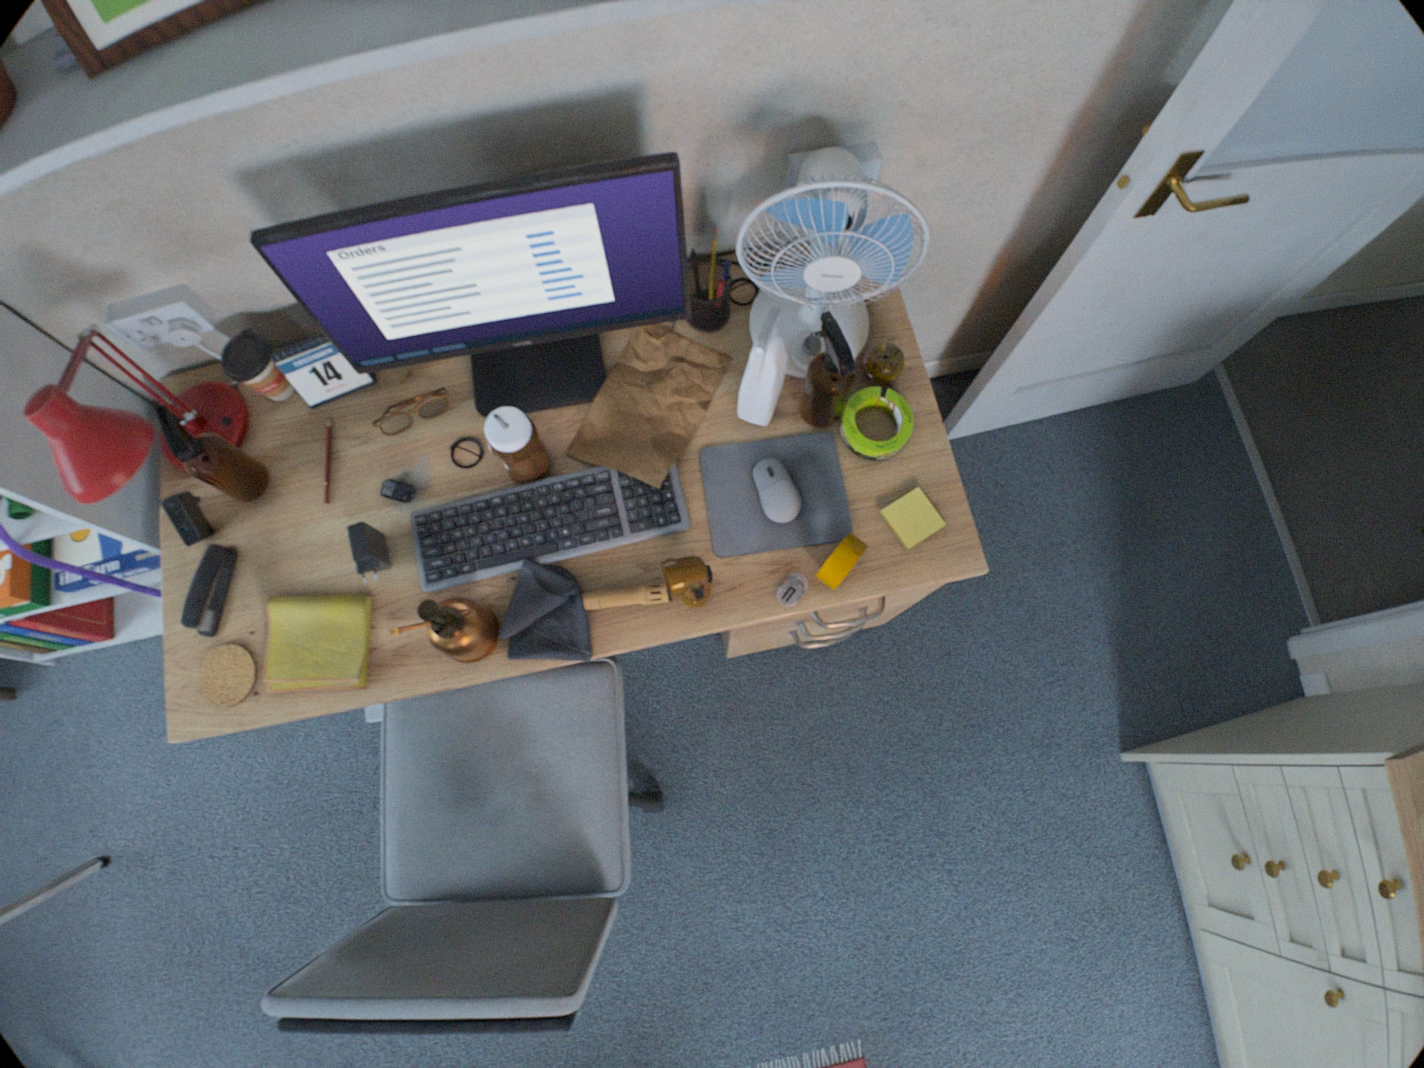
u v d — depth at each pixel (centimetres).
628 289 107.8
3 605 137.1
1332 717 142.3
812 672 186.4
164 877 172.1
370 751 181.0
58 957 165.5
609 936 170.6
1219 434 203.5
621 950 169.8
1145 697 184.8
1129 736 182.3
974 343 193.7
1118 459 201.3
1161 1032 163.8
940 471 122.7
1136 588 192.1
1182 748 161.7
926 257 149.8
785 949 169.9
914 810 178.0
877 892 173.2
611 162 87.5
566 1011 87.6
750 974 168.5
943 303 169.7
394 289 98.4
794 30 91.4
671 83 96.0
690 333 129.1
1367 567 193.6
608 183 88.5
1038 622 189.8
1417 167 112.3
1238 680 185.7
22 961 164.5
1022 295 173.5
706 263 122.8
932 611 190.4
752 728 182.9
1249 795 134.1
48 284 98.9
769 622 136.1
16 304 100.2
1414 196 123.0
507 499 118.7
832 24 91.5
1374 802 104.1
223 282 110.7
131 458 84.7
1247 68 83.0
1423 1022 90.6
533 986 89.8
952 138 116.9
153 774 178.7
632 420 124.8
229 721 111.9
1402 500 198.8
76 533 144.3
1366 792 105.6
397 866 131.8
